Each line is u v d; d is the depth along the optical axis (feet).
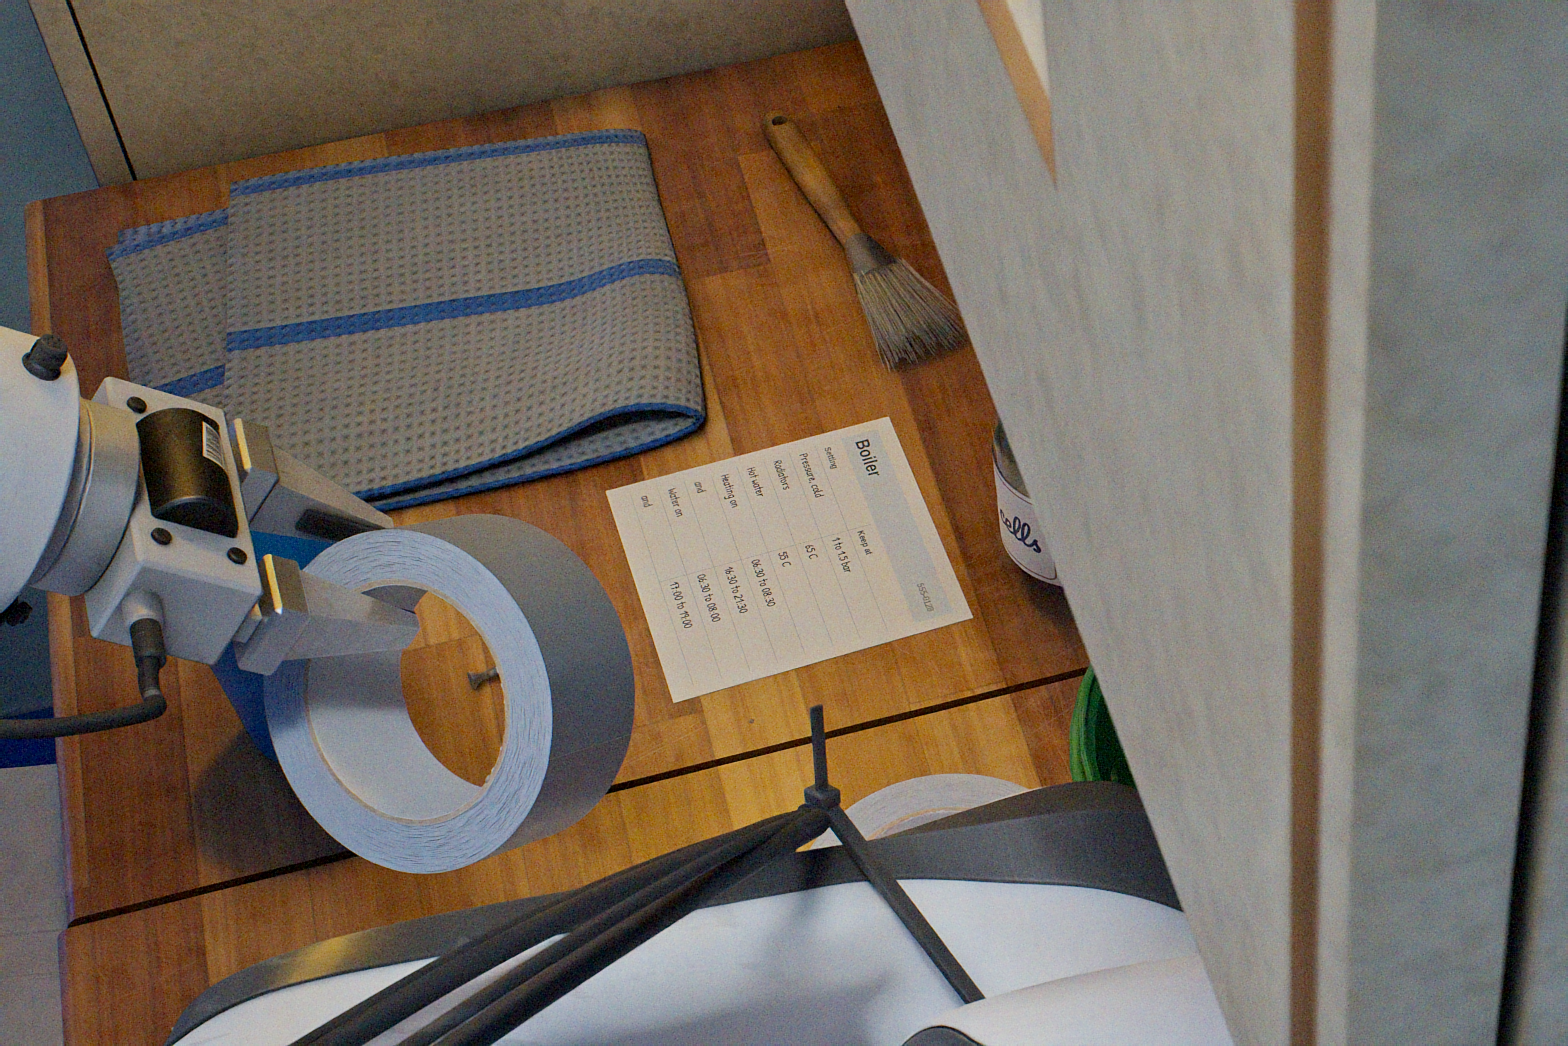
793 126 4.712
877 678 3.995
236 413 4.232
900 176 4.703
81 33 4.505
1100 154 0.890
